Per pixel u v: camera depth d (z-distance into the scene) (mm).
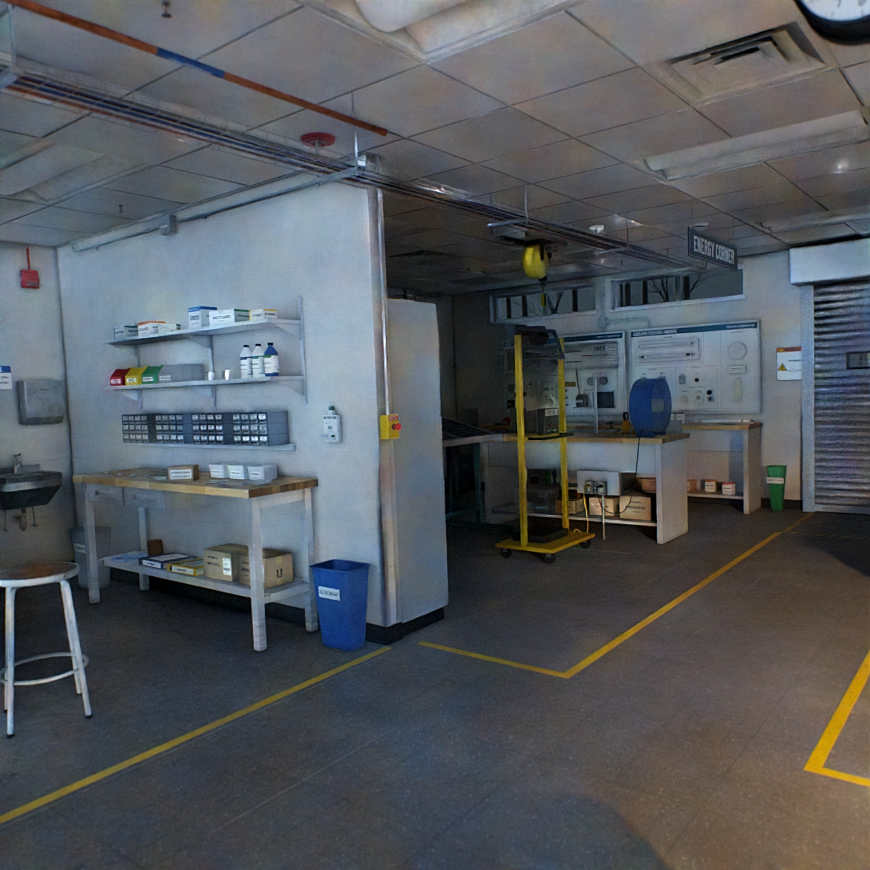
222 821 2501
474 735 3043
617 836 2332
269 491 4118
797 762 2731
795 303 7634
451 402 10267
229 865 2265
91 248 5695
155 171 4147
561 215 5647
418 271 8086
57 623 4814
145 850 2357
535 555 6179
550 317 9334
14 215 4990
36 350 5969
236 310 4451
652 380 6519
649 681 3515
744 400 7983
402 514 4261
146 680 3779
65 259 6010
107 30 2312
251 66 2867
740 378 7991
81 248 5845
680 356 8309
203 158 3955
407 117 3474
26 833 2476
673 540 6539
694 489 8223
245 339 4708
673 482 6594
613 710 3222
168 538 5411
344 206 4103
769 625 4231
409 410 4300
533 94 3258
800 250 7241
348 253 4112
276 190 4428
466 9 2618
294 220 4353
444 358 10135
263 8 2440
